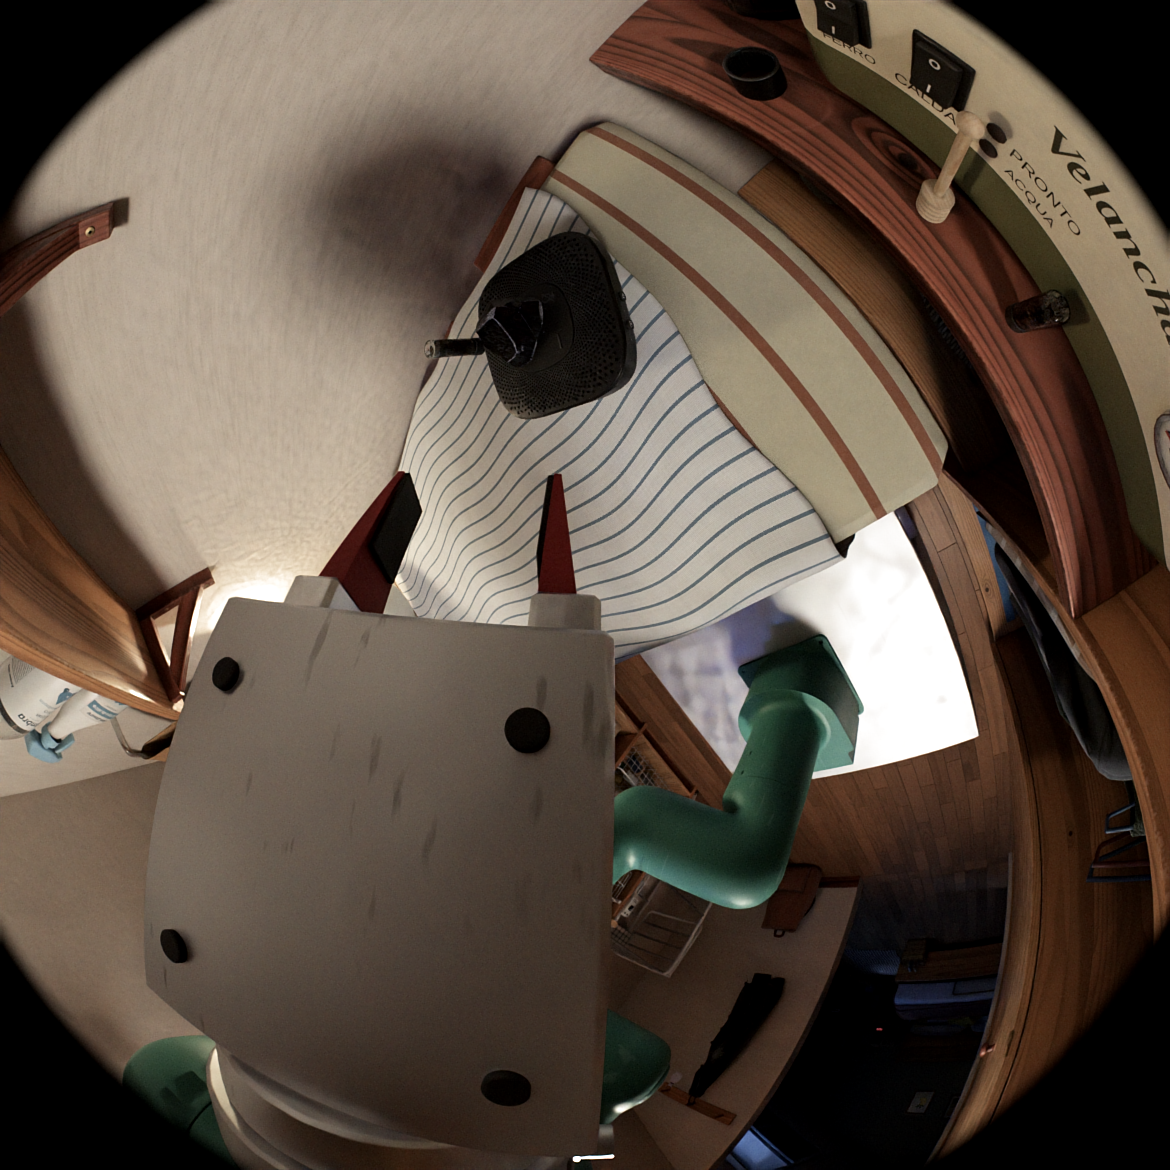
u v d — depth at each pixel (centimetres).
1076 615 11.1
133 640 25.4
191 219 8.3
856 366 16.4
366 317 29.3
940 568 76.5
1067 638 20.5
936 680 29.7
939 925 106.4
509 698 5.1
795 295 16.4
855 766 40.4
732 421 22.9
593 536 34.7
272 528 46.0
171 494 25.4
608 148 16.2
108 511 18.3
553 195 20.3
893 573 29.7
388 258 24.6
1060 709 23.9
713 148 26.9
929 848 103.2
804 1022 76.0
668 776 181.1
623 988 150.5
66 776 22.4
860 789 120.1
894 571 29.6
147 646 29.3
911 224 10.0
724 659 47.3
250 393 25.9
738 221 15.6
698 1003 121.3
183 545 31.8
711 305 19.7
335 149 11.5
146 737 49.4
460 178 20.4
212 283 13.9
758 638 42.8
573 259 19.2
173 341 14.7
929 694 30.7
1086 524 9.3
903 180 8.4
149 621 30.4
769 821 24.8
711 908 189.2
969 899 89.0
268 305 19.9
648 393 25.3
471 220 25.9
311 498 48.4
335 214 16.9
